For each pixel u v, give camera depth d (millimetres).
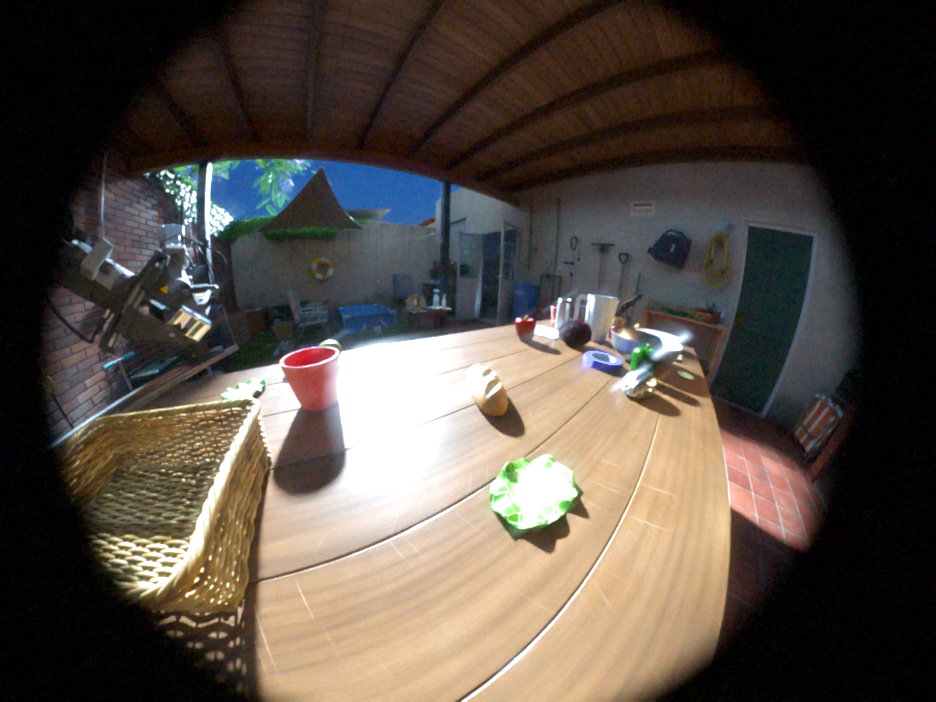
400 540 145
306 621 62
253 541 106
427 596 99
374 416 326
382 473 220
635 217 1834
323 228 4050
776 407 744
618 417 312
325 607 77
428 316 2481
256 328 3394
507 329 932
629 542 118
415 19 405
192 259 1730
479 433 298
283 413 302
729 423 975
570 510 168
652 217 1663
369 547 137
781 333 720
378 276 5267
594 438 270
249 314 3237
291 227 3392
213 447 170
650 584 74
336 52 542
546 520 153
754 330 978
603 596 81
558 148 1624
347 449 252
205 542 51
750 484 452
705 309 1332
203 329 187
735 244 977
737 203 821
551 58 612
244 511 111
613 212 2044
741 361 1125
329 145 1635
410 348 656
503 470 215
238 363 1924
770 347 836
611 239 2181
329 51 519
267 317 3882
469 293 4603
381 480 210
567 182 2423
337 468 217
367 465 229
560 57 585
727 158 637
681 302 1629
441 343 712
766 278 789
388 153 2019
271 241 3501
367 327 3855
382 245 5054
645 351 416
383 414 333
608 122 1071
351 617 75
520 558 128
